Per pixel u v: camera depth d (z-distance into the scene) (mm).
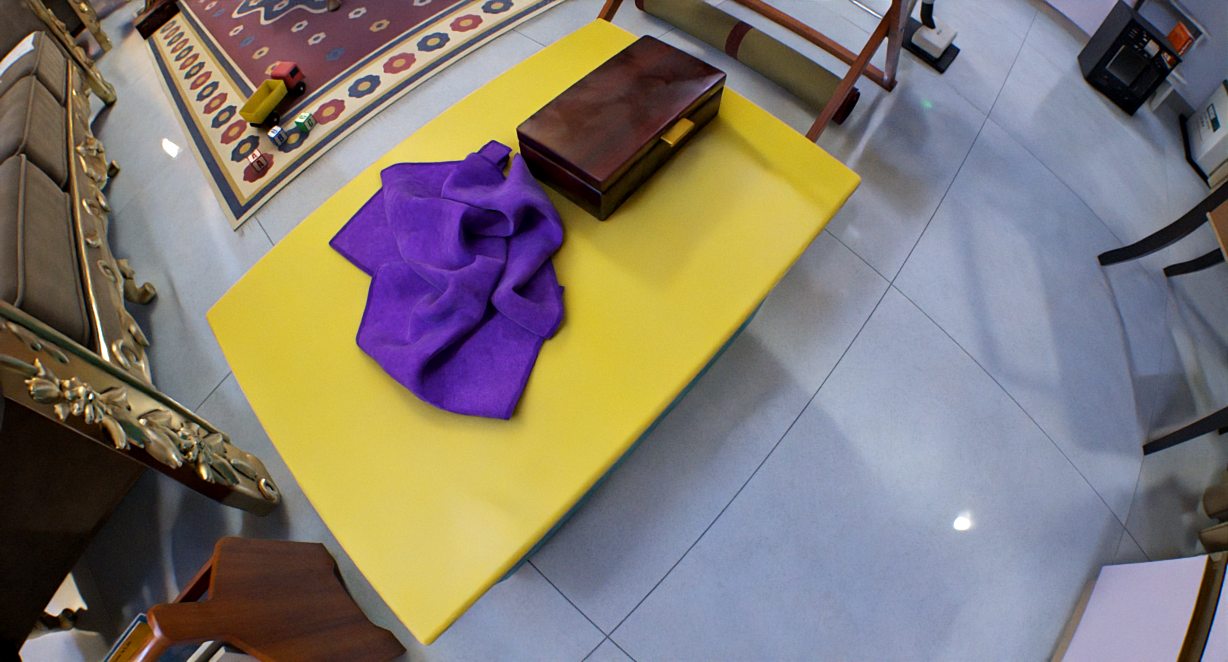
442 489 342
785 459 744
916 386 787
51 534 425
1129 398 768
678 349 384
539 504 340
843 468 737
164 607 290
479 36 1133
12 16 608
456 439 356
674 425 766
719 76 428
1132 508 673
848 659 621
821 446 751
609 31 538
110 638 573
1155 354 810
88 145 760
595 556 691
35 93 573
